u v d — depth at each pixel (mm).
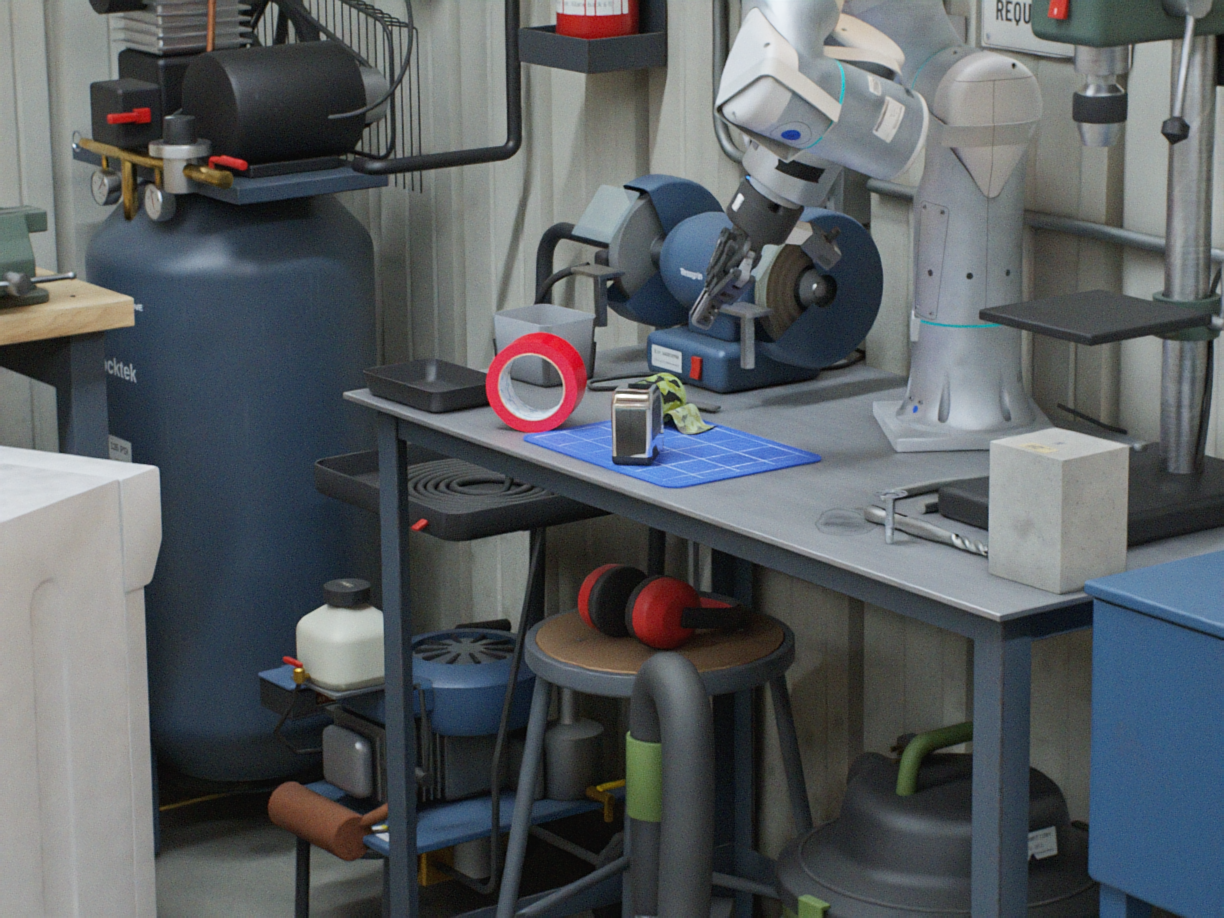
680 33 4733
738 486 3928
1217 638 3263
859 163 3781
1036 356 4255
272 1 5240
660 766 3993
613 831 5148
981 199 4037
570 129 4972
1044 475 3498
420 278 5348
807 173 3869
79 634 3863
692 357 4375
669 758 3894
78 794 3893
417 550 5477
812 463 4024
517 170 5094
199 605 5073
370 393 4384
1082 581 3523
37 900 3849
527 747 4385
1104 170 4113
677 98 4759
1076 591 3520
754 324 4380
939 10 4068
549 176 5052
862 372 4469
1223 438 4022
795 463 4014
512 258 5138
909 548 3677
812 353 4292
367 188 4987
